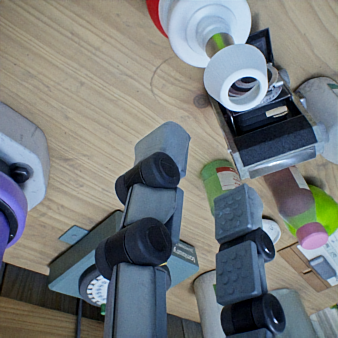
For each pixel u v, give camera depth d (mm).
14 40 323
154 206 102
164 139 120
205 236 577
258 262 126
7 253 535
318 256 663
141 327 79
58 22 317
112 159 436
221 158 461
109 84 366
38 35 322
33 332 521
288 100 348
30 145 359
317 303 827
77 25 321
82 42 332
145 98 384
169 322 773
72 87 363
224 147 449
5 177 326
